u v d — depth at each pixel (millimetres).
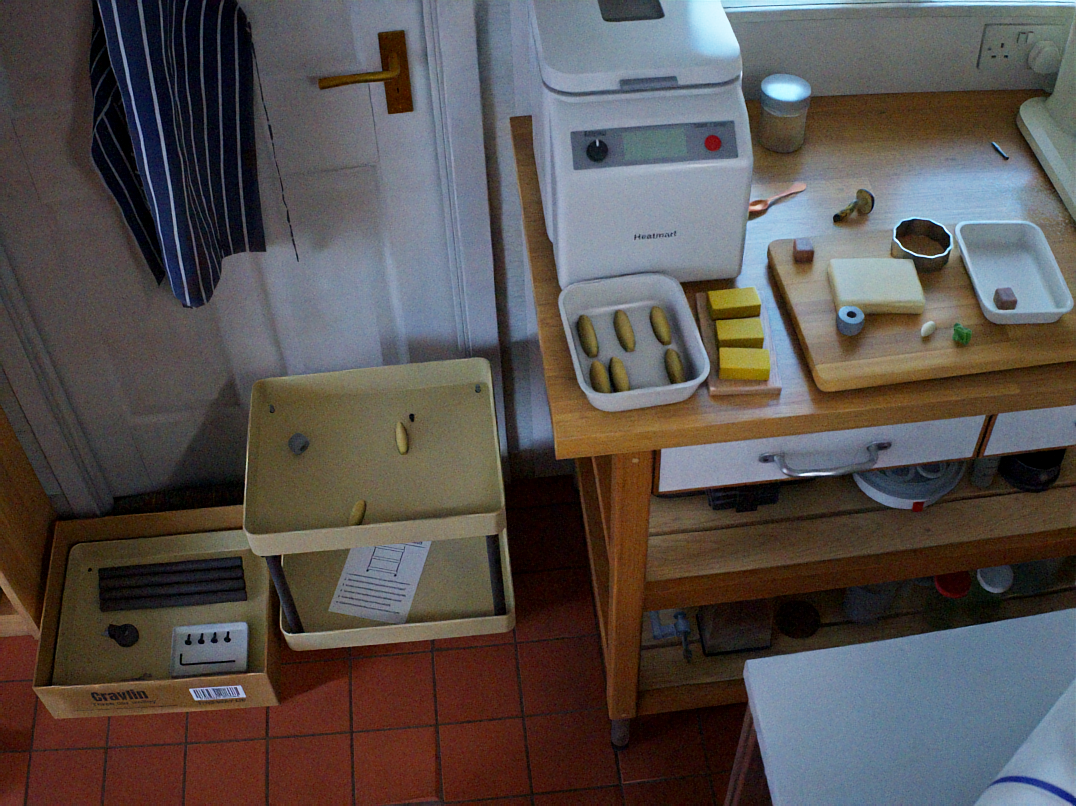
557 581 2409
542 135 1588
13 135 1852
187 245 1854
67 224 2012
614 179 1482
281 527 2030
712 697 2041
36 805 2096
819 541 1823
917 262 1590
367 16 1785
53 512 2473
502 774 2143
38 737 2189
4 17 1697
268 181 2005
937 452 1604
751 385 1503
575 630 2335
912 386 1511
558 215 1525
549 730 2198
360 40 1818
